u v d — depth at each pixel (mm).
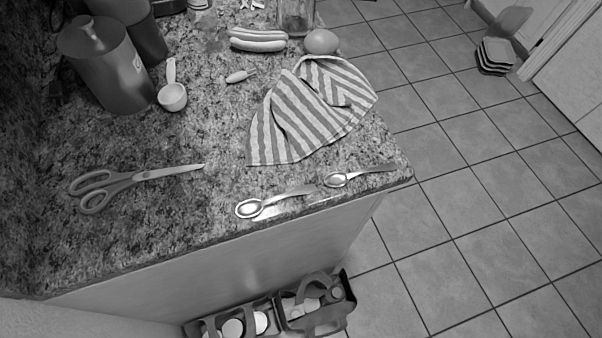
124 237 463
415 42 2120
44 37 662
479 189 1585
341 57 676
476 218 1506
